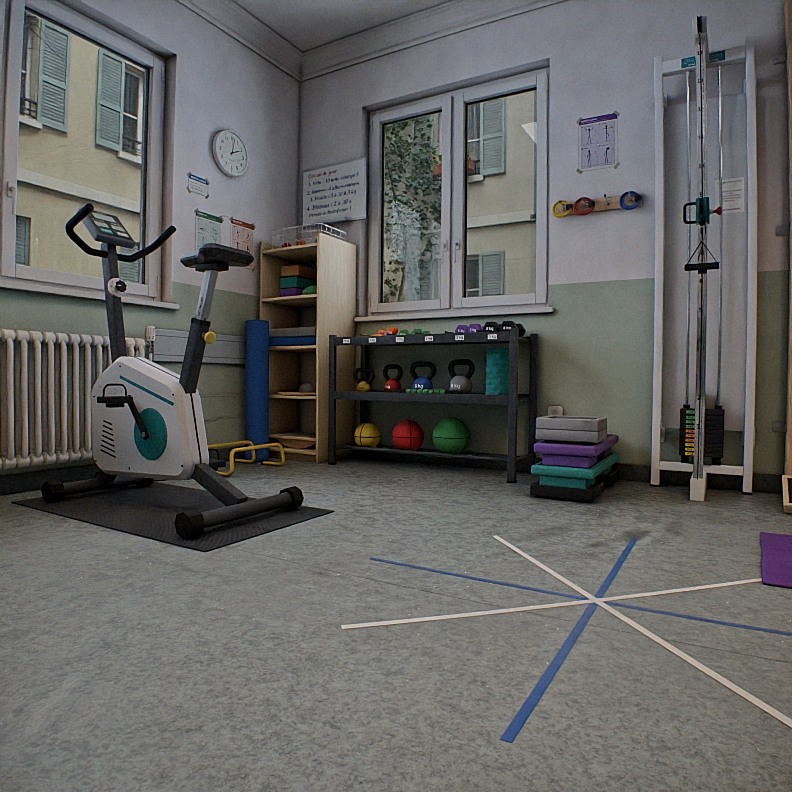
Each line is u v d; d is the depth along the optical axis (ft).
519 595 4.628
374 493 8.787
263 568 5.229
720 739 2.680
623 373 10.080
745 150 8.825
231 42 11.684
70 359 8.815
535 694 3.126
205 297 7.054
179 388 7.213
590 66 10.218
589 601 4.483
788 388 8.544
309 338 11.978
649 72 9.715
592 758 2.567
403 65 12.177
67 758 2.489
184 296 10.915
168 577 4.930
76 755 2.514
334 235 12.893
